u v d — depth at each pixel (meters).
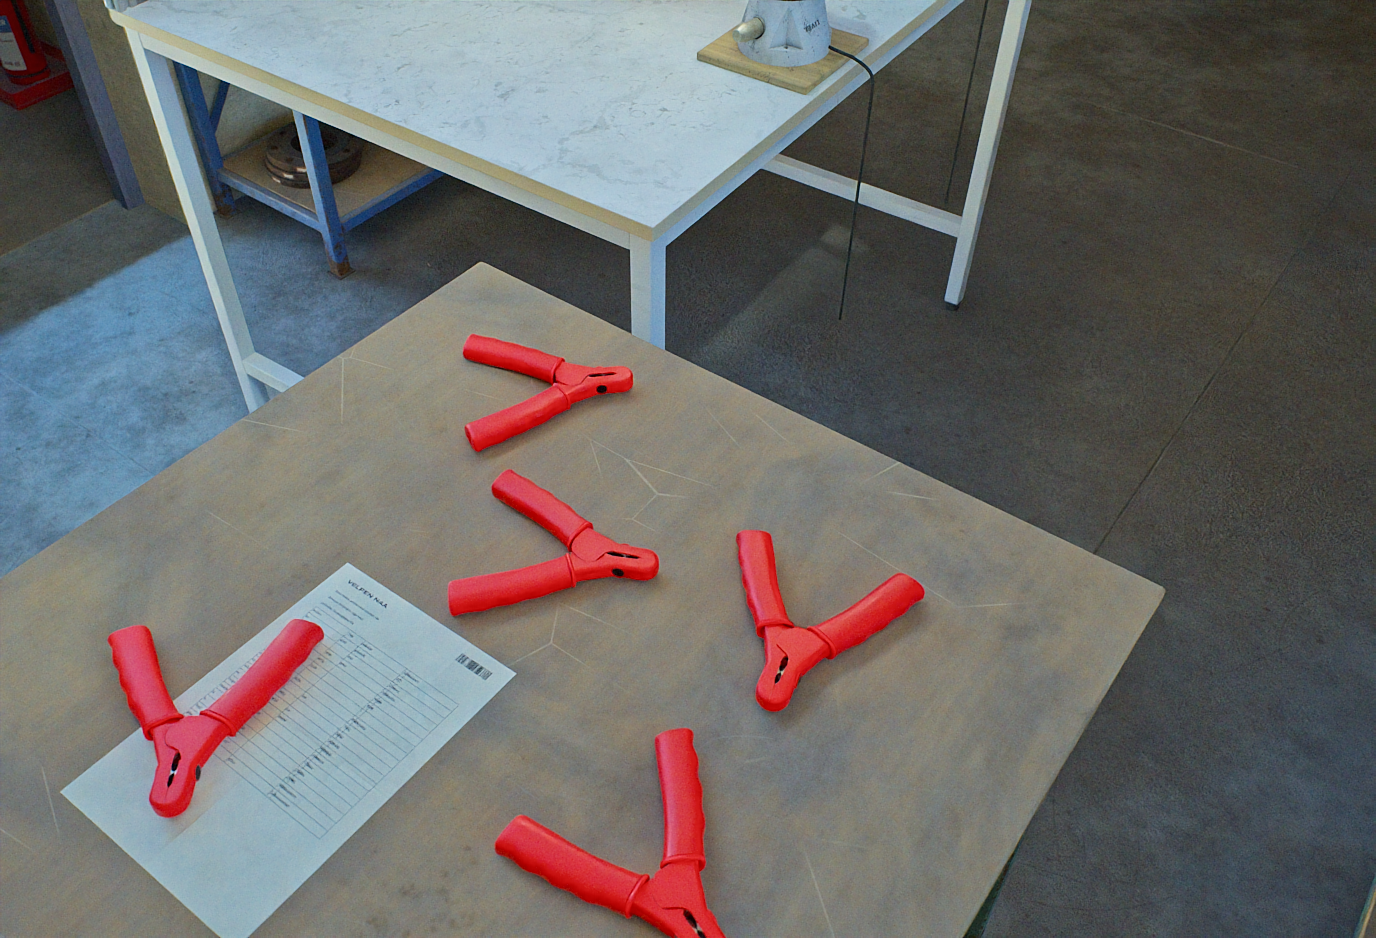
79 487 2.272
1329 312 2.701
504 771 0.967
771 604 1.062
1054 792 1.839
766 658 1.032
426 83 1.613
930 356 2.579
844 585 1.109
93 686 1.022
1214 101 3.384
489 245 2.857
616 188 1.436
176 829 0.929
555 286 2.745
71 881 0.899
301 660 1.028
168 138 1.897
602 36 1.718
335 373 1.315
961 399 2.481
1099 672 1.044
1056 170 3.119
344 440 1.240
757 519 1.167
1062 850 1.772
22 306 2.663
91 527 1.150
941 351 2.592
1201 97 3.400
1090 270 2.807
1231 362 2.573
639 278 1.458
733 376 2.526
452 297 1.416
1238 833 1.795
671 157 1.488
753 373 2.534
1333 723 1.934
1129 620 1.085
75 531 1.146
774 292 2.738
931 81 3.457
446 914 0.884
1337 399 2.492
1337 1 3.858
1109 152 3.184
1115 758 1.882
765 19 1.610
